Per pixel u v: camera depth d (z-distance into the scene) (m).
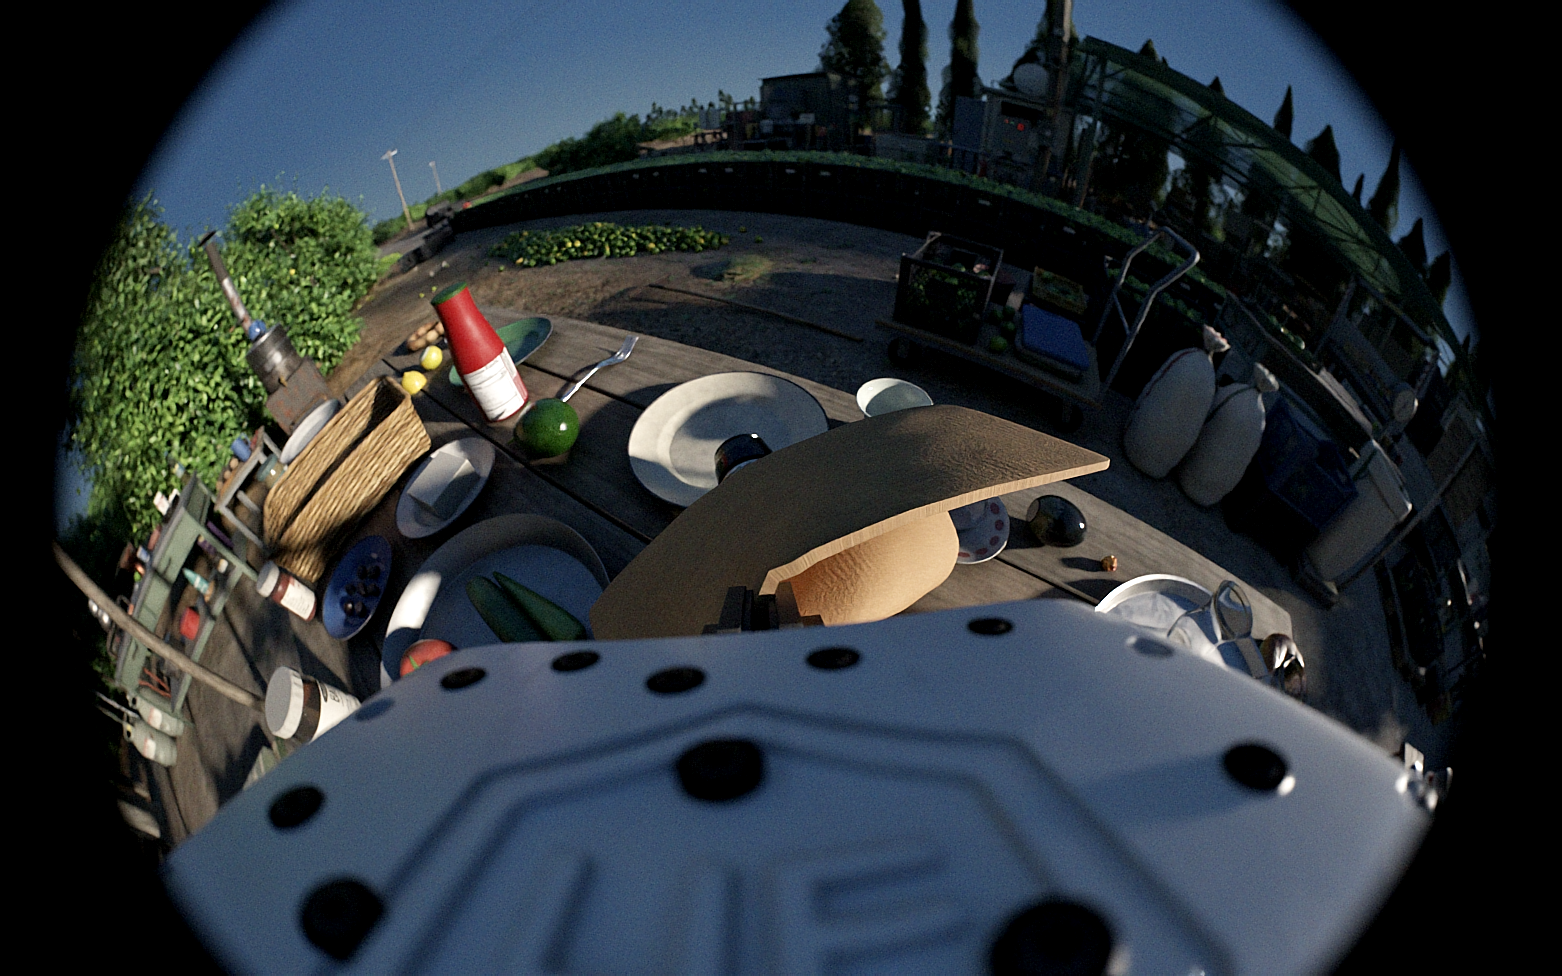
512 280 3.022
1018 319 1.646
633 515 0.405
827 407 0.491
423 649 0.259
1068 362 1.307
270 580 0.247
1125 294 1.362
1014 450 0.164
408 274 4.879
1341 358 1.302
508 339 0.665
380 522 0.414
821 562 0.246
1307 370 0.730
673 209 4.021
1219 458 1.054
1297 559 0.941
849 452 0.189
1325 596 0.792
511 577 0.359
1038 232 2.489
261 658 0.872
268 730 0.682
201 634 0.653
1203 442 1.142
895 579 0.240
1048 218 2.448
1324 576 0.794
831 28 7.894
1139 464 1.346
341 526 0.376
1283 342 0.814
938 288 1.374
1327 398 0.696
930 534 0.282
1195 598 0.301
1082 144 4.293
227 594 0.875
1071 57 4.847
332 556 0.371
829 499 0.142
